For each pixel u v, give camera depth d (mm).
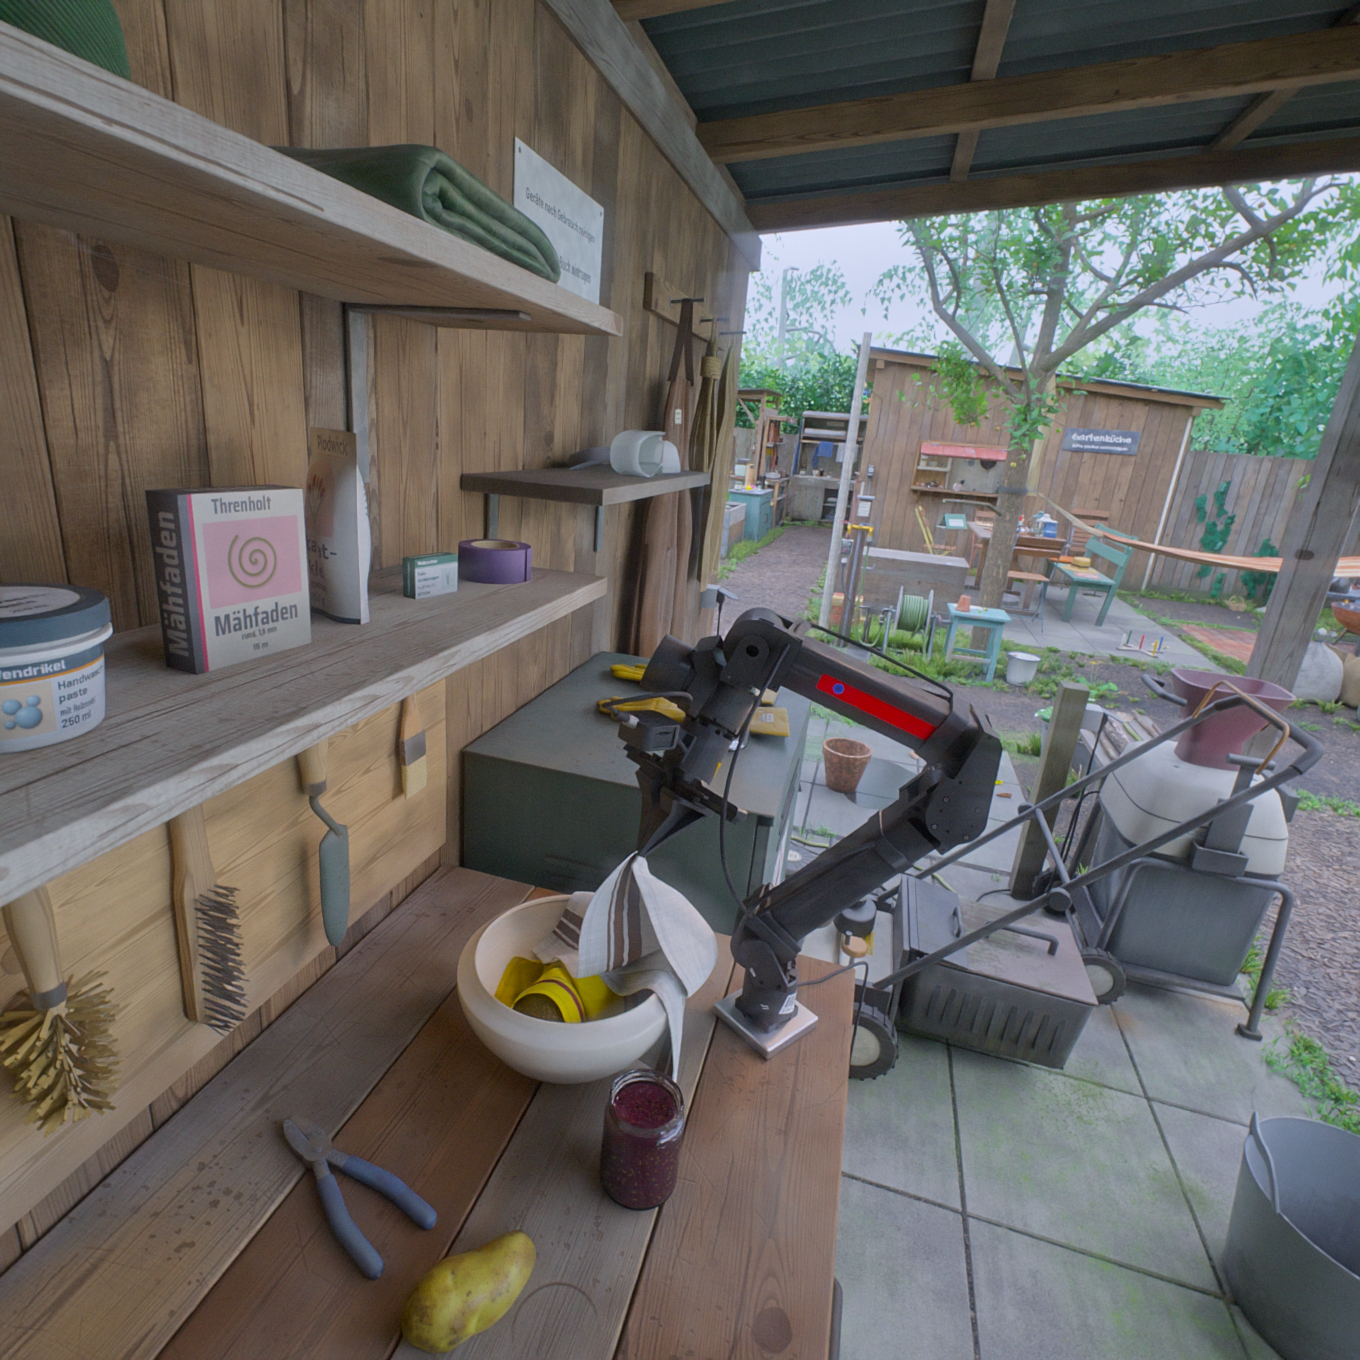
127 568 597
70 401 536
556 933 911
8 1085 552
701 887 1098
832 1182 711
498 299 661
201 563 506
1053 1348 1362
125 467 582
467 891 1096
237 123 626
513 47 994
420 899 1070
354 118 748
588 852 1140
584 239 1284
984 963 1890
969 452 9202
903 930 1954
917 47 1627
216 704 473
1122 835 2177
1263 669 2356
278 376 709
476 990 749
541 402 1237
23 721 388
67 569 555
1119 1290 1465
